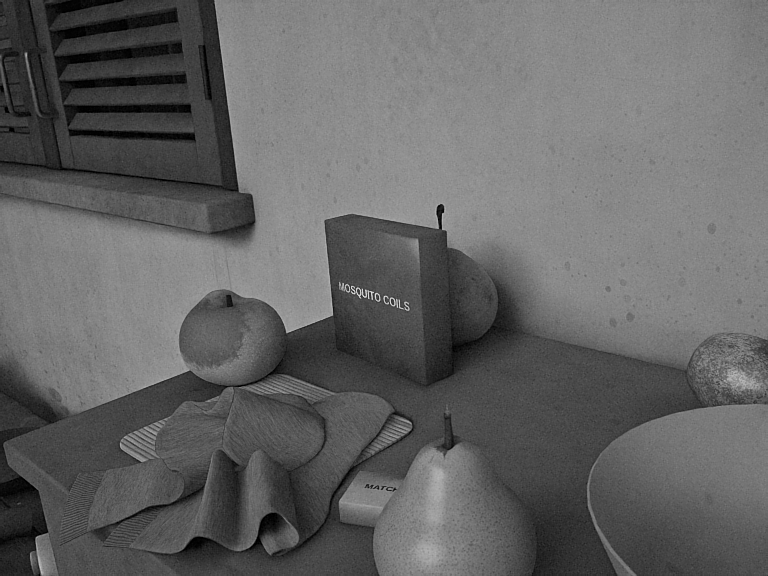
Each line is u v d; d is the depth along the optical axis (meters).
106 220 1.340
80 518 0.474
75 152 1.366
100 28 1.568
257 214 1.020
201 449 0.522
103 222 1.350
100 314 1.465
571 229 0.689
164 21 1.466
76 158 1.370
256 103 0.959
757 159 0.563
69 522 0.474
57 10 1.318
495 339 0.712
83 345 1.566
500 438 0.533
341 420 0.559
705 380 0.504
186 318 0.640
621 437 0.383
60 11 1.322
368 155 0.844
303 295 0.996
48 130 1.414
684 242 0.618
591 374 0.623
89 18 1.215
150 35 1.113
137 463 0.535
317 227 0.939
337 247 0.673
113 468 0.531
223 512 0.441
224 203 0.987
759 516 0.400
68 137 1.368
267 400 0.545
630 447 0.385
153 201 1.054
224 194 1.028
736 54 0.554
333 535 0.438
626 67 0.614
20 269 1.705
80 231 1.428
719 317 0.615
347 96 0.843
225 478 0.464
